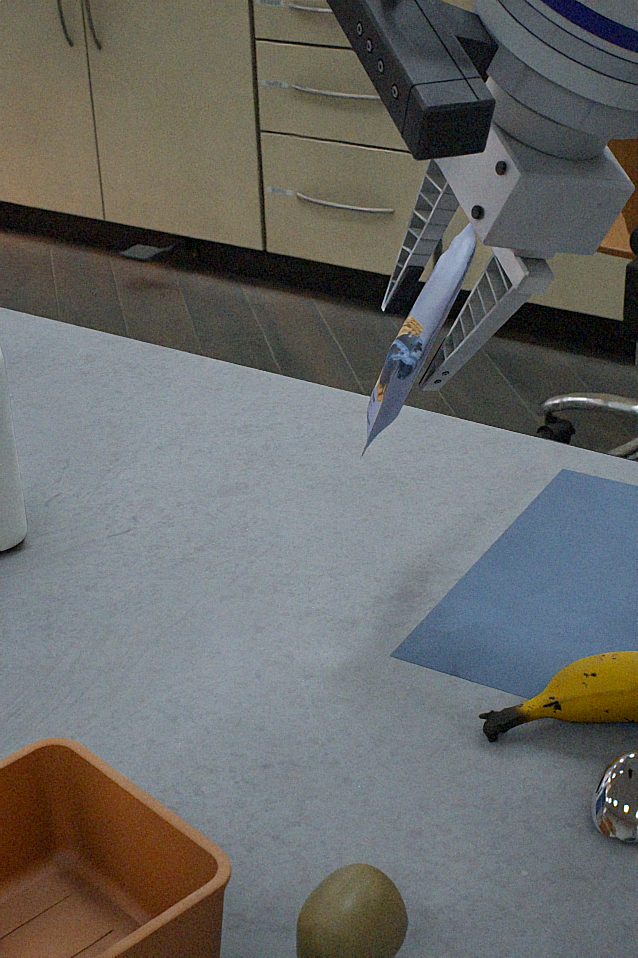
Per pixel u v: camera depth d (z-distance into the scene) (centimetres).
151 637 81.3
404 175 324.5
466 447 99.8
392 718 74.2
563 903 62.6
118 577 86.9
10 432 86.3
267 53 330.8
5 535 88.5
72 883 64.3
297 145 336.9
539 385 307.7
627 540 88.4
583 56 58.0
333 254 344.4
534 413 296.2
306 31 322.7
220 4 332.2
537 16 58.1
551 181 62.1
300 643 80.3
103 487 96.7
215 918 56.8
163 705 75.8
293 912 62.7
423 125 55.5
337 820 67.7
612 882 63.6
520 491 94.2
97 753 72.6
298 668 78.3
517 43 59.1
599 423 291.3
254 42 333.4
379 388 70.8
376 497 94.2
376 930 56.7
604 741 72.0
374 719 74.2
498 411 297.6
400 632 80.9
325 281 356.7
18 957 60.6
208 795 69.6
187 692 76.8
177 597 84.8
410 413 104.7
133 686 77.4
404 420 103.8
